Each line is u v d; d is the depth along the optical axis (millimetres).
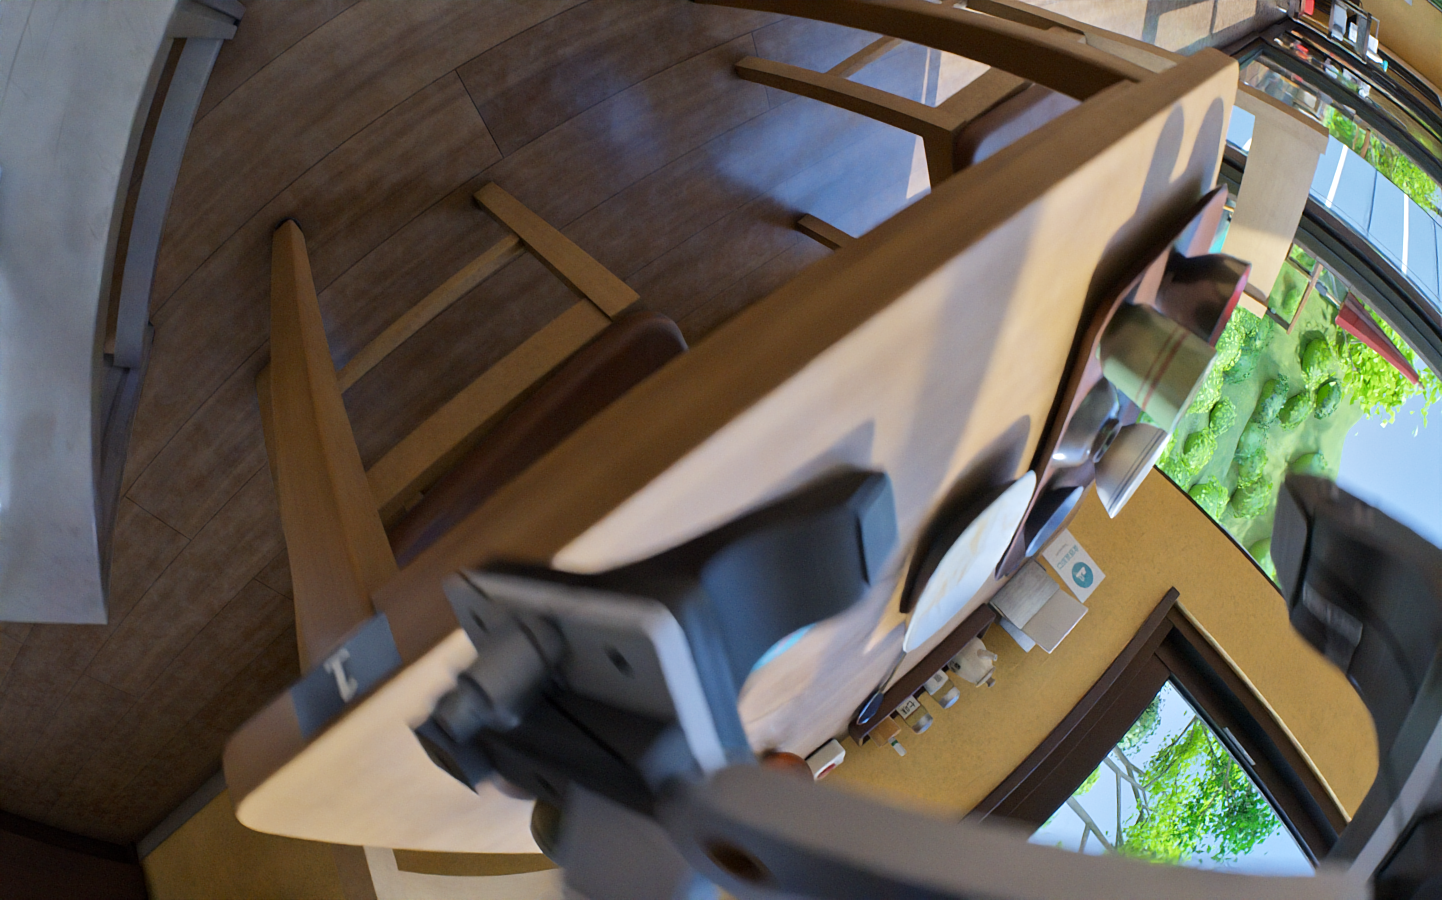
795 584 106
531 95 679
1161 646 795
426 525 499
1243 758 643
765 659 107
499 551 180
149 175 376
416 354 853
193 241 543
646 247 957
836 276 197
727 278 1100
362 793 202
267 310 666
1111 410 395
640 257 965
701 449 180
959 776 773
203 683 970
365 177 635
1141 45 491
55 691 722
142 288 441
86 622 306
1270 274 586
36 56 105
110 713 843
